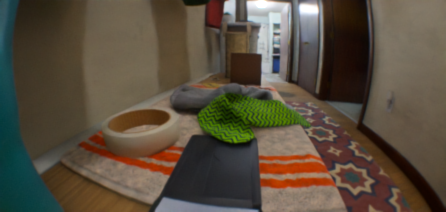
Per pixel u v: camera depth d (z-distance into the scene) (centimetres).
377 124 84.5
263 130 20.0
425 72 34.7
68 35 14.5
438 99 25.5
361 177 56.1
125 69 28.5
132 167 12.4
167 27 42.4
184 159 13.2
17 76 7.9
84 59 18.5
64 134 15.7
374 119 89.0
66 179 9.4
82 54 17.9
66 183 8.9
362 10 142.8
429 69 30.9
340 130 110.3
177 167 12.1
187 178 11.0
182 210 8.3
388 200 35.0
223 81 62.5
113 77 25.5
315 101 201.5
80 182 9.6
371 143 85.7
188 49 60.4
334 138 99.0
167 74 46.3
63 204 6.7
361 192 47.1
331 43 178.3
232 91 24.8
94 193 8.9
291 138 17.2
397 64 60.2
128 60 29.0
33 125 10.7
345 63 178.3
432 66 27.9
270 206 8.8
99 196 8.8
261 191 10.2
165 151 15.3
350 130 110.6
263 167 12.9
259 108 22.4
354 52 169.3
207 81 62.6
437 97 26.2
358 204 41.4
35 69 10.5
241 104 22.7
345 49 171.9
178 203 8.8
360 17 148.2
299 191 9.6
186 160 13.0
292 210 8.1
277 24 525.9
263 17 568.8
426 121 35.0
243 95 23.6
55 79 13.9
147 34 33.8
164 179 11.4
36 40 9.6
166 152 15.1
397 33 53.2
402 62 54.8
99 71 22.0
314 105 179.7
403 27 45.3
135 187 10.1
